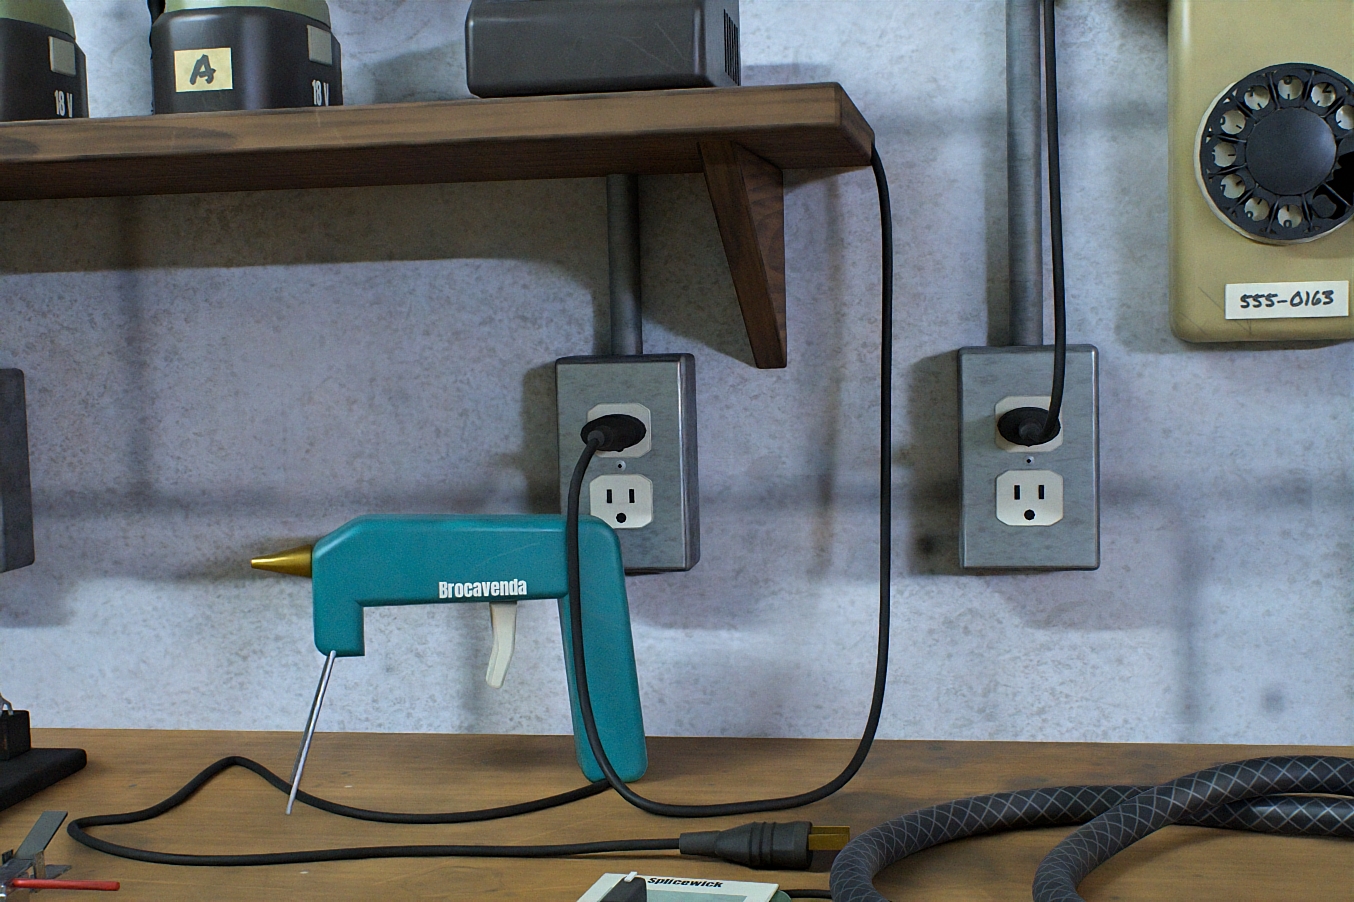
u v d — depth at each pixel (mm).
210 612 1090
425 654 1069
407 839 855
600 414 993
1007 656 1011
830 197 1005
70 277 1086
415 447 1059
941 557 1012
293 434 1071
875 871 758
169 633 1096
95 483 1095
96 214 1080
